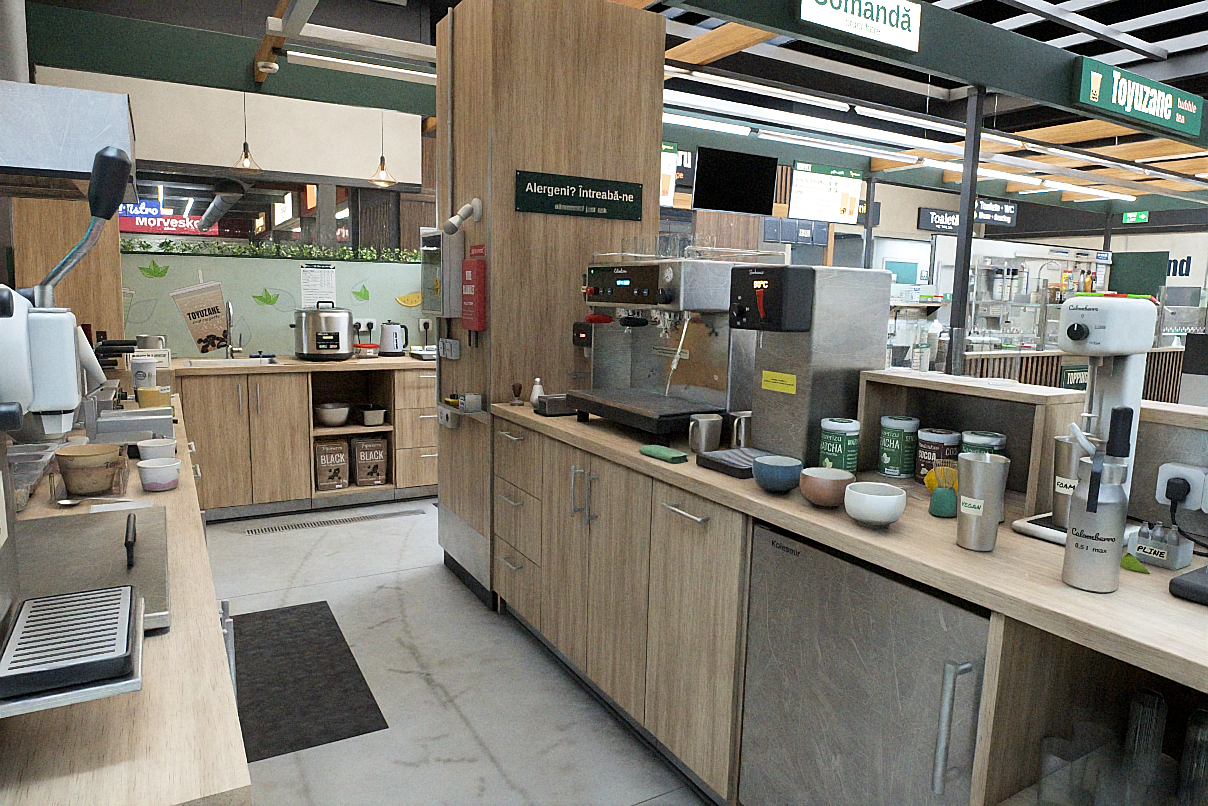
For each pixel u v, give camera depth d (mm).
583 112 3122
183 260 4586
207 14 6998
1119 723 1501
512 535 2995
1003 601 1216
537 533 2790
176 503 1587
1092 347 1404
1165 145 6233
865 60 10101
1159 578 1286
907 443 1962
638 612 2210
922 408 2092
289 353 4964
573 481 2440
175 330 4614
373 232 10027
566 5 3022
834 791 1599
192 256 4606
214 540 4031
